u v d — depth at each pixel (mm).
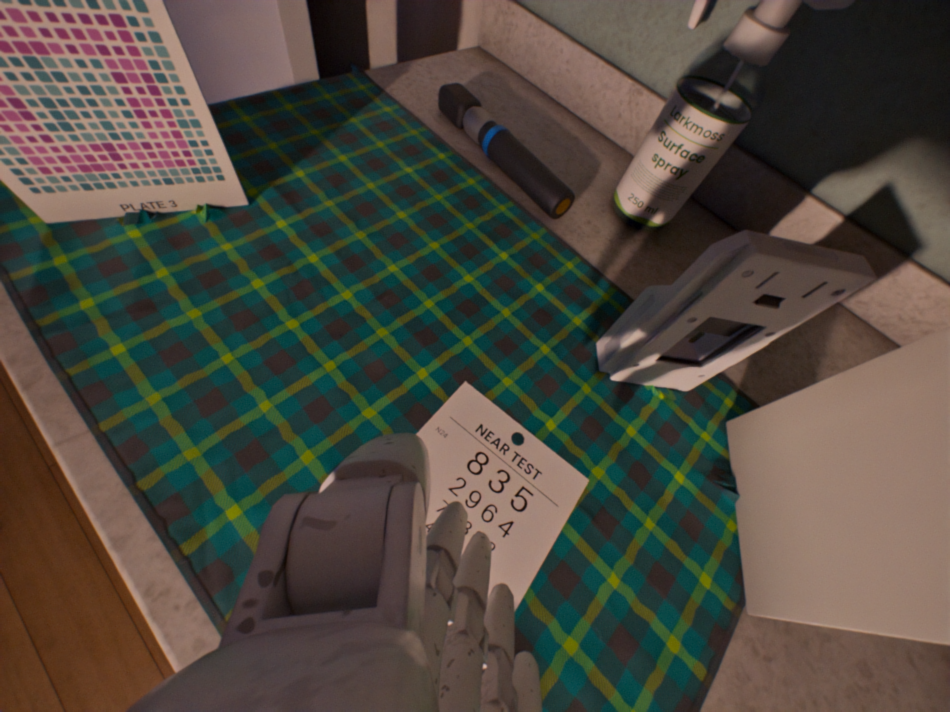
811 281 171
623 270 331
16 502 841
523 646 182
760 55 245
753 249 160
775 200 358
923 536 147
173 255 250
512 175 346
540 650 183
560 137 419
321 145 333
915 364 168
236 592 171
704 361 243
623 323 244
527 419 242
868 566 161
